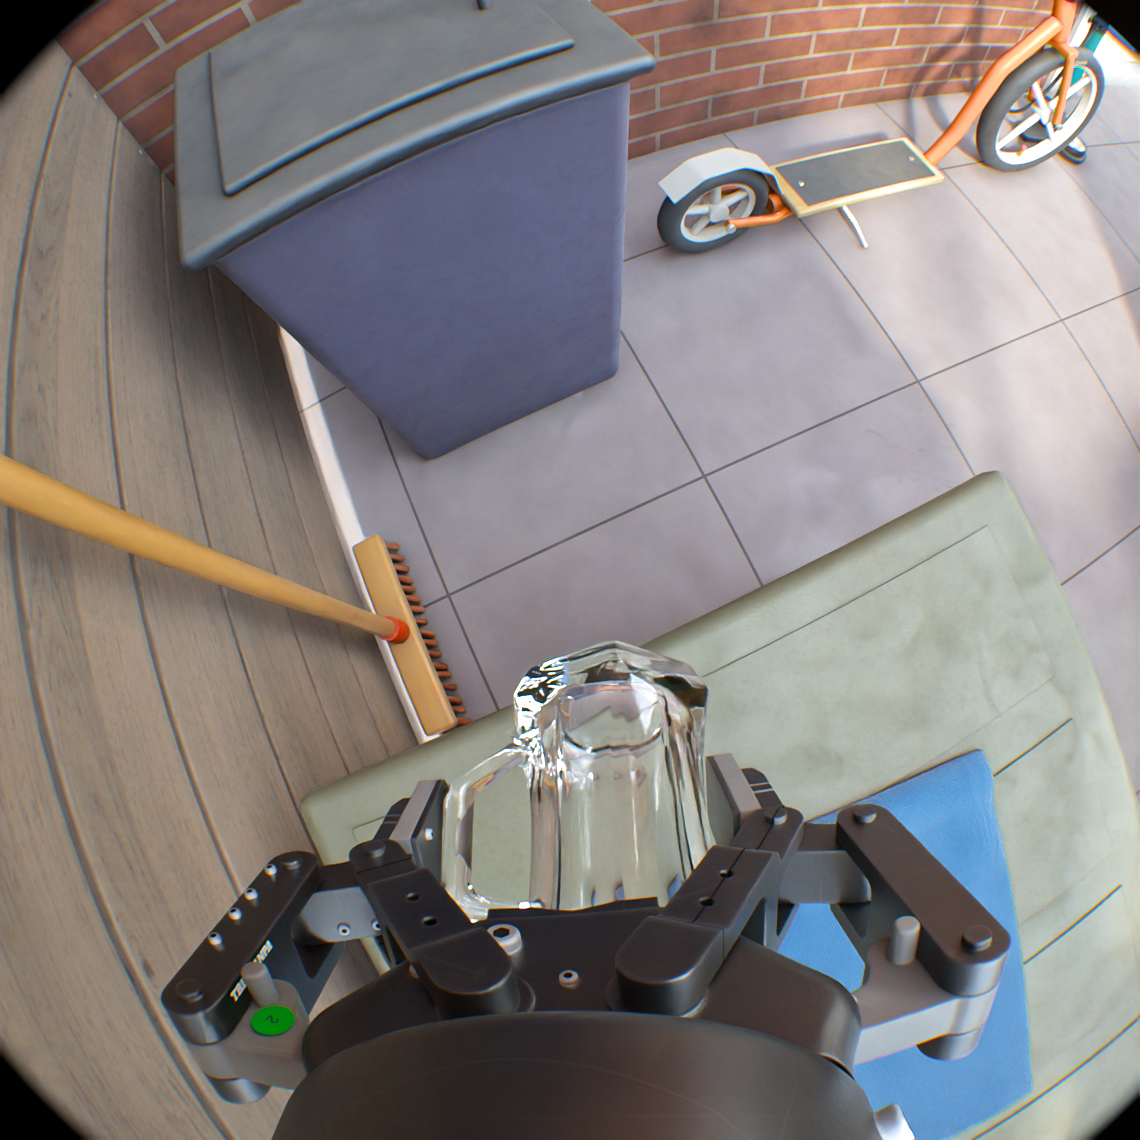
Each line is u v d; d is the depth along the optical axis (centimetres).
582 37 41.8
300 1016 9.0
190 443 56.6
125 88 50.9
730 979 8.6
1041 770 34.8
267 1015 8.6
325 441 102.4
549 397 97.2
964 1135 29.4
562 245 63.4
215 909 32.3
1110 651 85.7
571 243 63.7
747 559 93.6
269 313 53.6
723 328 100.9
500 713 39.0
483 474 99.0
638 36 80.4
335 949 12.6
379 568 88.2
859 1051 7.6
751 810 14.1
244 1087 7.8
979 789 34.0
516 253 61.6
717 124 107.0
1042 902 32.9
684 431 97.9
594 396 100.1
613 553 95.2
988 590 37.3
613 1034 5.0
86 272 43.1
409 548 97.7
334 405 103.6
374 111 40.3
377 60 41.8
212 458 60.4
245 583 48.3
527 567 95.7
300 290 52.0
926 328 98.7
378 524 98.8
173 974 25.6
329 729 61.9
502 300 68.6
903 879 10.2
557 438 99.2
